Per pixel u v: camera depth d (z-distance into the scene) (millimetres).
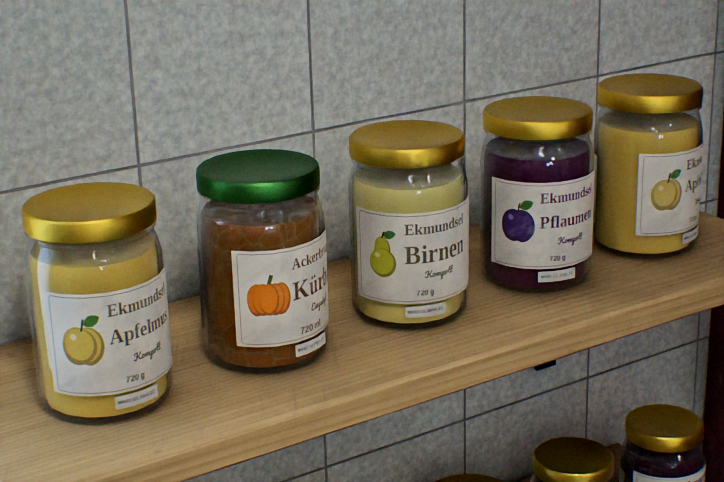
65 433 863
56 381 865
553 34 1208
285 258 908
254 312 916
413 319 997
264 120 1070
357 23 1093
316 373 935
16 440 856
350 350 968
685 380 1433
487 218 1066
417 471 1259
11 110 956
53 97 970
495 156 1041
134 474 826
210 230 917
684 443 1183
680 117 1130
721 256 1122
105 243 881
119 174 1014
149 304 862
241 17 1035
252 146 1070
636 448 1200
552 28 1206
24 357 971
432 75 1148
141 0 987
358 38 1097
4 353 979
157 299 869
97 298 841
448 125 1011
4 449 845
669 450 1184
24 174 974
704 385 1453
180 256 1061
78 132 988
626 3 1246
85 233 828
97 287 839
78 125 986
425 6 1125
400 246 974
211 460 854
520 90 1204
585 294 1054
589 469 1136
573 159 1029
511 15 1177
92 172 1002
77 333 848
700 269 1096
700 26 1306
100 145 1000
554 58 1216
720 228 1185
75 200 869
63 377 861
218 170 922
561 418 1346
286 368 943
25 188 977
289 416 880
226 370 943
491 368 965
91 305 841
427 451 1259
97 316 844
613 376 1371
